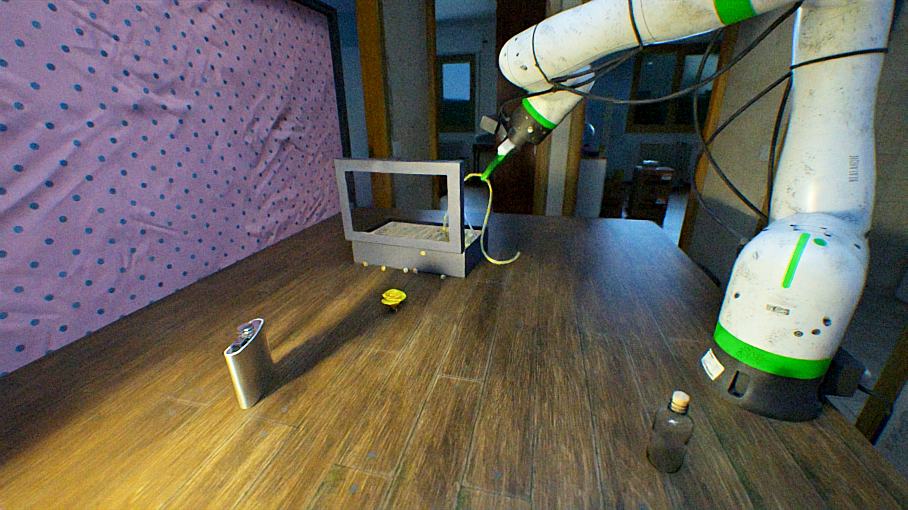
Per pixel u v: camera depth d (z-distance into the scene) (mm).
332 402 536
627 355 630
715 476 416
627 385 561
